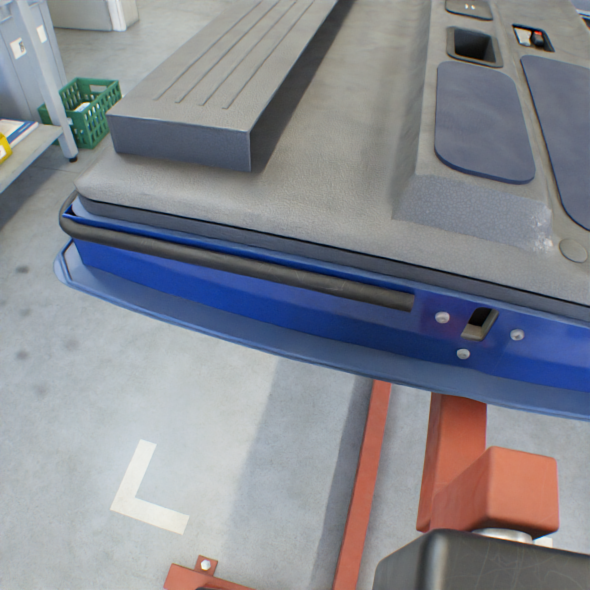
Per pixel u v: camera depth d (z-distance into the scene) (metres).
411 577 0.199
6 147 1.609
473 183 0.318
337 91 0.464
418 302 0.347
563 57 0.593
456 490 0.318
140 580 0.964
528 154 0.341
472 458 0.401
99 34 2.948
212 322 0.415
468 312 0.341
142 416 1.225
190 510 1.076
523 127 0.369
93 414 1.218
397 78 0.494
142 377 1.300
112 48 2.778
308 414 1.256
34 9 1.796
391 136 0.411
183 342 1.382
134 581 0.961
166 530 1.041
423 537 0.205
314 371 1.341
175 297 0.425
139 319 1.426
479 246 0.323
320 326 0.404
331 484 1.136
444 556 0.190
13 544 0.986
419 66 0.478
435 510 0.357
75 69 2.573
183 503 1.086
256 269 0.346
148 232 0.362
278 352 0.402
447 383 0.390
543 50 0.650
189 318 0.414
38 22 1.841
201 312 0.419
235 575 0.987
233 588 0.919
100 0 2.796
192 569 0.989
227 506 1.089
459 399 0.439
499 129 0.362
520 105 0.396
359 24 0.606
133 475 1.120
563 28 0.682
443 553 0.191
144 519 1.053
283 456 1.178
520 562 0.188
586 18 2.479
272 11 0.518
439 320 0.350
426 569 0.190
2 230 1.659
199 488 1.113
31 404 1.221
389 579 0.242
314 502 1.105
